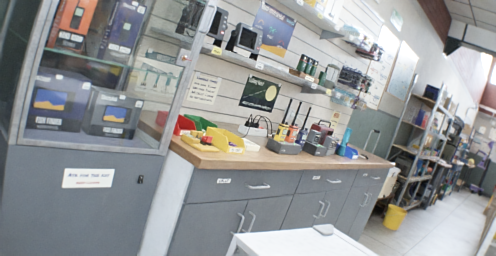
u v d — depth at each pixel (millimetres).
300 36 2591
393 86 4324
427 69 5260
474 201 9346
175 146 1490
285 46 2506
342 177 2508
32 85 981
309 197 2236
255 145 1832
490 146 10786
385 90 4181
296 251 997
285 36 2469
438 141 7747
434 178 6658
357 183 2779
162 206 1510
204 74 2074
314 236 1146
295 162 1914
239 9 2087
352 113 3714
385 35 3687
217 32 1823
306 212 2285
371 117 4134
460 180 11364
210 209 1577
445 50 5705
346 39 2800
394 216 4438
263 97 2525
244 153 1721
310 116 3077
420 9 4282
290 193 2041
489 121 11785
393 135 4955
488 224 4643
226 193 1619
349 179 2621
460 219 6366
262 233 1045
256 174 1734
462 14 5133
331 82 2729
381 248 3693
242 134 2154
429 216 5816
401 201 5301
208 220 1594
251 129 2196
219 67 2138
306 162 2005
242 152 1687
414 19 4218
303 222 2309
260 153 1836
